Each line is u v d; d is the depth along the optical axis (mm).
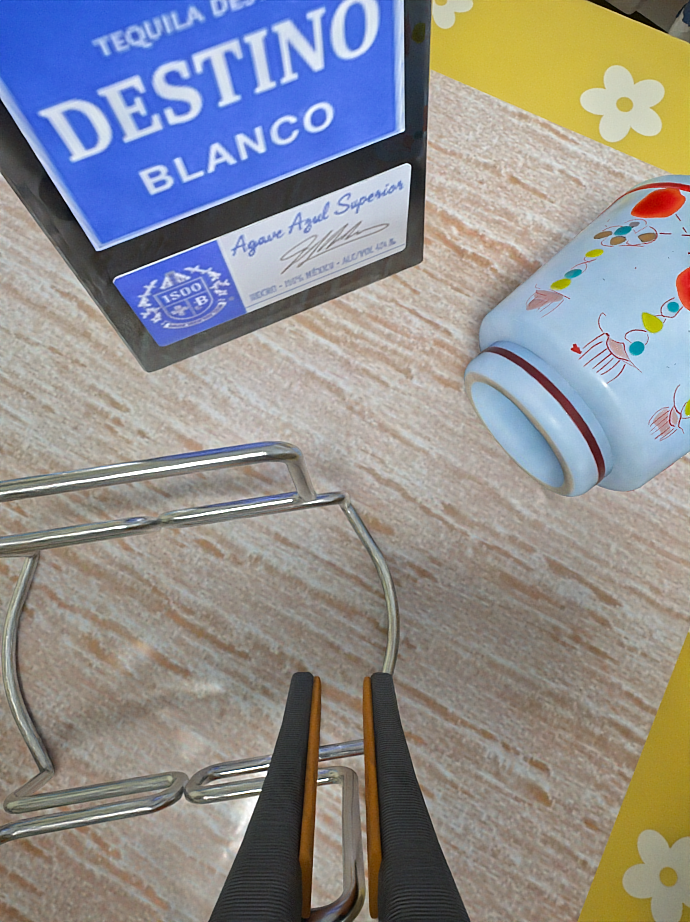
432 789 142
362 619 149
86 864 140
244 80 84
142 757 143
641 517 153
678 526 152
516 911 138
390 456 155
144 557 151
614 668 147
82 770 143
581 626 148
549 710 145
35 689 146
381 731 84
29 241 164
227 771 122
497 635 148
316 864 140
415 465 155
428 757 144
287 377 158
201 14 73
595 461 116
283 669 147
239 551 151
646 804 144
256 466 155
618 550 151
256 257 124
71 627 148
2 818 141
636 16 928
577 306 111
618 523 152
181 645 147
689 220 111
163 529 152
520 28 177
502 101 171
